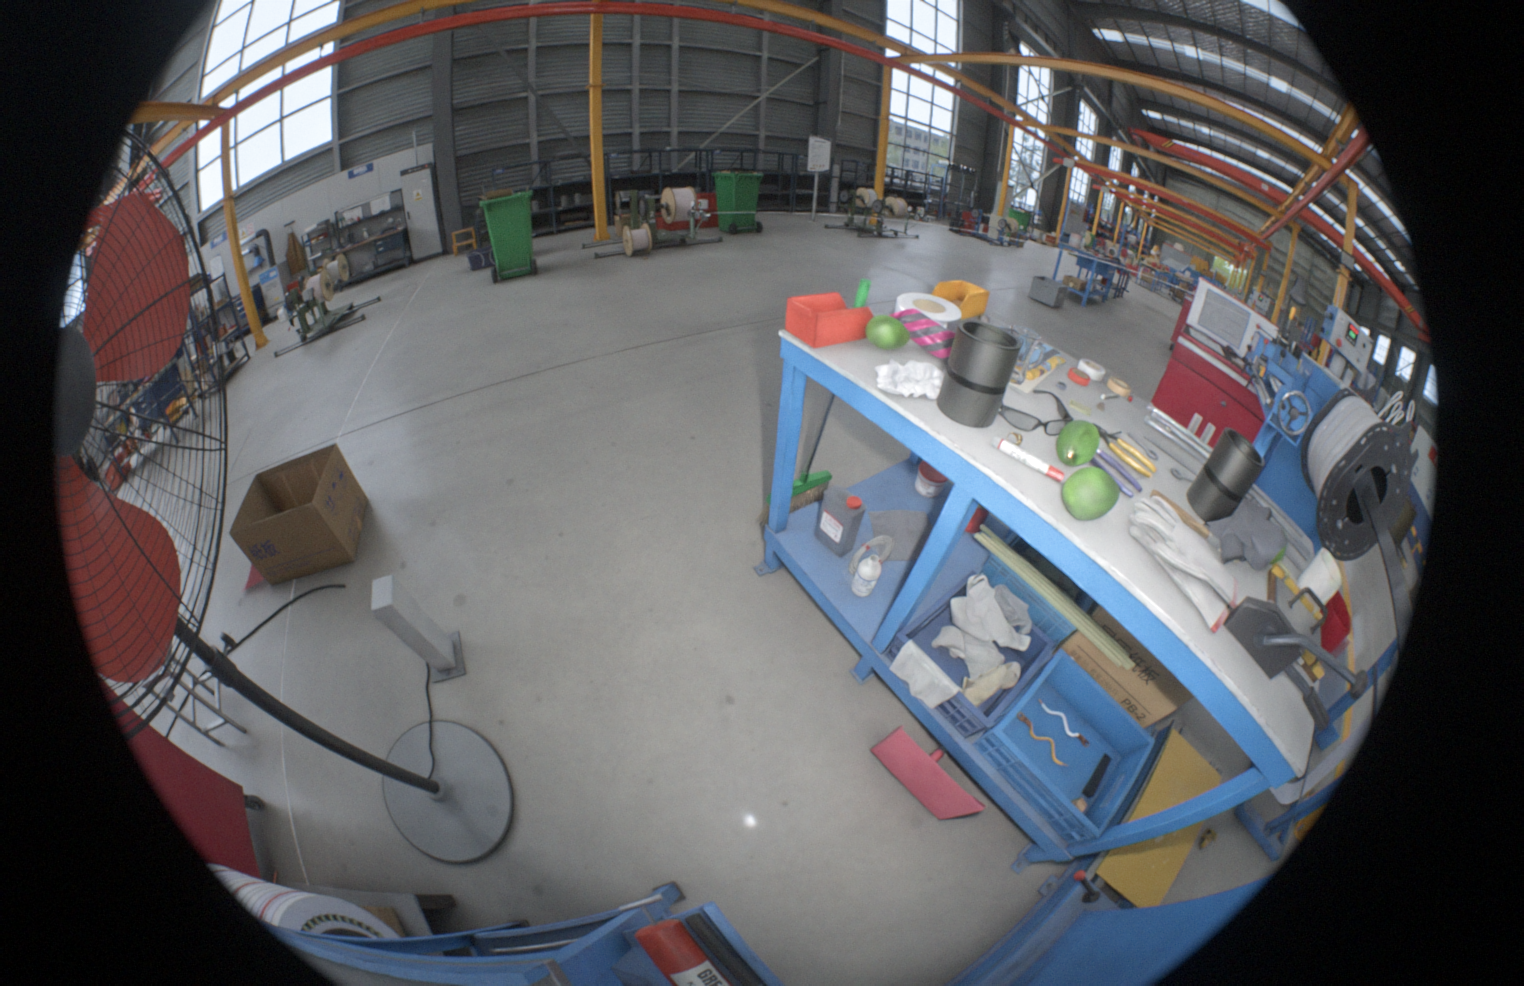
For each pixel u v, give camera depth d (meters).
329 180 4.364
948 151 12.041
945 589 1.034
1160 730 0.638
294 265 4.676
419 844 0.456
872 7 7.609
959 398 0.589
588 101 6.636
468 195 6.513
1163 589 0.326
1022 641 0.749
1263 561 0.279
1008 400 0.675
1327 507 0.331
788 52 7.789
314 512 0.970
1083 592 0.944
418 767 0.635
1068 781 0.531
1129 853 0.327
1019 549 1.122
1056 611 0.752
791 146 9.508
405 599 0.800
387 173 5.110
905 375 0.692
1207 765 0.404
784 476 1.071
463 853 0.485
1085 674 0.661
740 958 0.194
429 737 0.716
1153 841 0.314
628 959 0.287
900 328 0.771
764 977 0.162
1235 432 0.377
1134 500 0.458
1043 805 0.479
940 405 0.632
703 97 7.728
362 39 2.976
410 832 0.473
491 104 5.641
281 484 1.087
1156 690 0.535
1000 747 0.593
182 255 0.136
